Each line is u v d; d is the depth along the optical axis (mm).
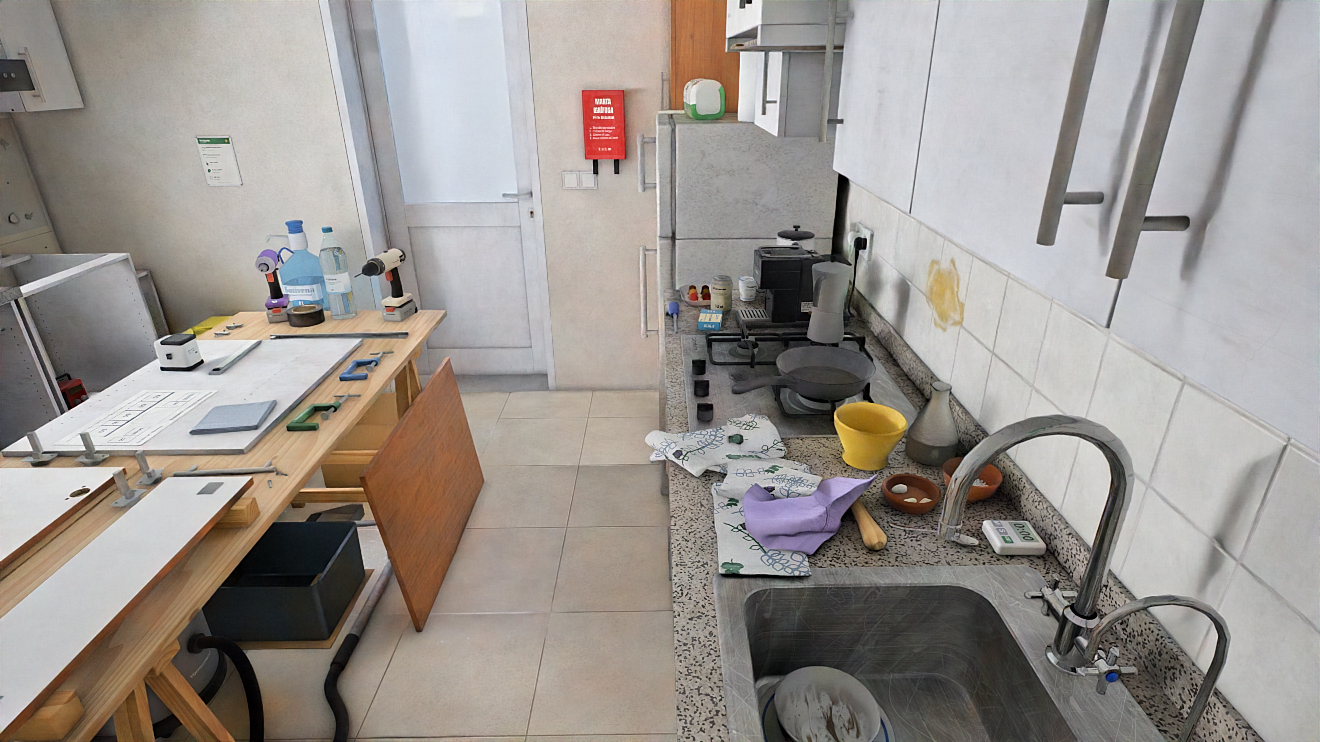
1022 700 898
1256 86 348
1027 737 882
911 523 1157
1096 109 476
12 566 1225
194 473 1496
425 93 3324
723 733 794
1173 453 837
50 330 3190
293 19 2988
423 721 1853
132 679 1008
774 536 1101
